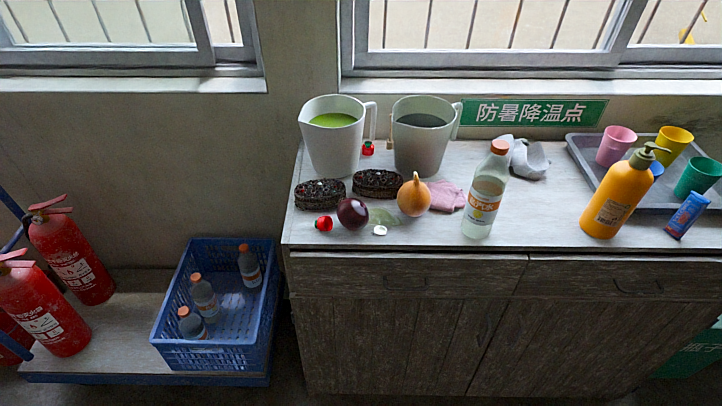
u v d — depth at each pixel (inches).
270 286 56.15
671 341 45.00
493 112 45.09
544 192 40.54
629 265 35.95
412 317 42.56
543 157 42.84
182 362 51.25
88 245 55.62
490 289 38.84
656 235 36.42
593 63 44.77
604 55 44.13
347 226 35.67
